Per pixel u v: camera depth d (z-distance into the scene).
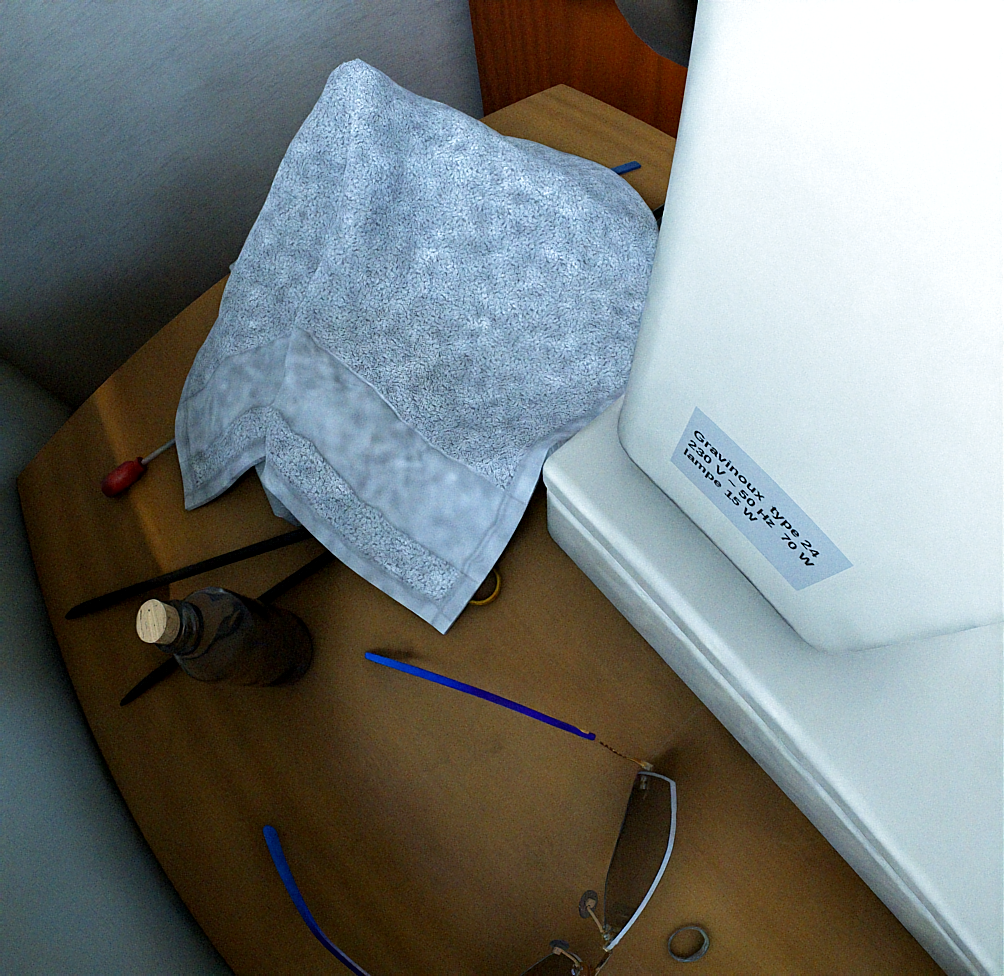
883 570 0.089
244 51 0.347
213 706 0.239
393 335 0.271
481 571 0.235
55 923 0.130
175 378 0.313
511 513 0.227
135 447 0.298
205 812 0.220
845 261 0.056
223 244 0.507
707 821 0.203
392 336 0.270
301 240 0.266
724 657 0.151
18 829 0.150
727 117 0.055
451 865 0.207
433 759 0.224
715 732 0.217
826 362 0.071
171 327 0.331
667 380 0.115
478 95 0.567
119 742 0.234
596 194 0.262
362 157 0.223
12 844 0.141
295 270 0.273
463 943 0.193
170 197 0.417
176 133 0.369
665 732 0.219
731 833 0.200
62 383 0.465
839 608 0.112
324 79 0.428
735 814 0.203
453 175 0.251
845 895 0.180
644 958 0.183
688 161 0.067
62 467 0.301
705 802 0.206
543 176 0.253
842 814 0.146
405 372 0.265
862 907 0.175
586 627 0.239
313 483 0.242
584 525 0.180
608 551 0.176
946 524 0.067
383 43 0.431
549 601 0.244
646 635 0.215
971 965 0.108
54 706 0.232
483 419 0.259
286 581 0.249
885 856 0.127
